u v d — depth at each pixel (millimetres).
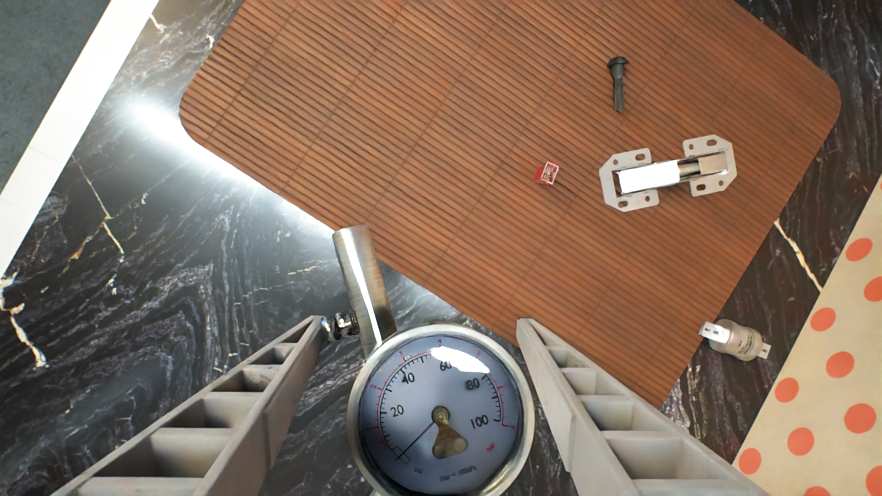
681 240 460
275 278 421
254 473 105
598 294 452
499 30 433
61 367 404
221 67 407
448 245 434
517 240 441
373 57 421
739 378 476
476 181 435
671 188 457
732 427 477
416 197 429
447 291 435
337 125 419
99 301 405
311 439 430
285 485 428
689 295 462
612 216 451
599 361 454
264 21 409
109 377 408
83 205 402
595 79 445
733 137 462
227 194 415
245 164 411
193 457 101
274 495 428
